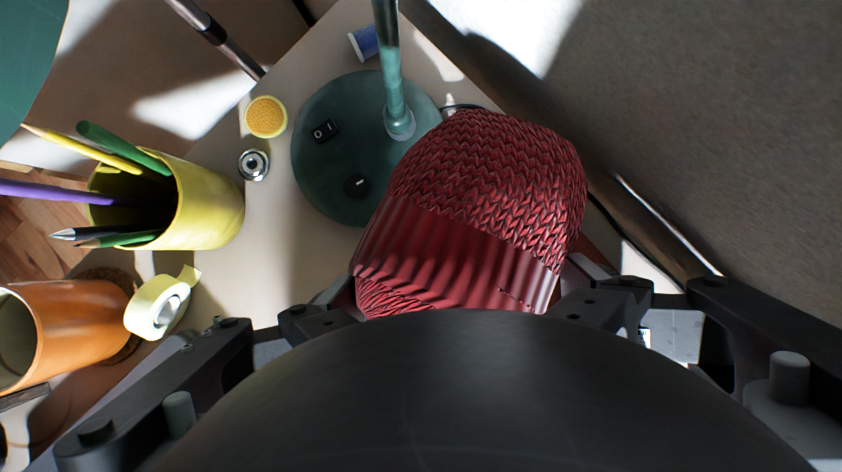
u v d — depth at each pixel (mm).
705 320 103
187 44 789
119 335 383
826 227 235
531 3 289
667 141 288
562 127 399
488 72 437
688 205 330
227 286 402
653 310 107
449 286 136
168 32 740
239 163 399
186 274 405
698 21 198
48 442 410
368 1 403
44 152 739
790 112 197
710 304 97
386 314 142
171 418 81
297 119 385
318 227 397
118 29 669
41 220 1224
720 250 345
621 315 88
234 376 117
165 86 826
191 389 91
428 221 145
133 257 411
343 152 375
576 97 337
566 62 311
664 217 377
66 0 86
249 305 400
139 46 719
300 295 396
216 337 112
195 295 404
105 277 408
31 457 411
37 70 85
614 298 91
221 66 896
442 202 147
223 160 408
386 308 142
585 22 261
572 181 153
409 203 150
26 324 372
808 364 68
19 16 82
